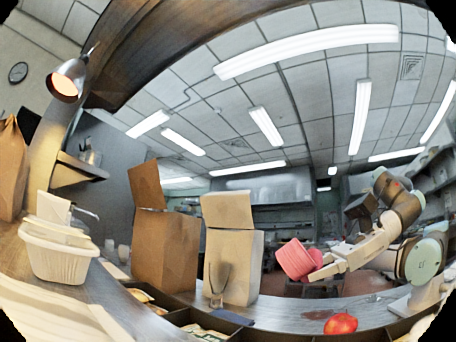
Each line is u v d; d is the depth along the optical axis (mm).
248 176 5298
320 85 1840
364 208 198
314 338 132
